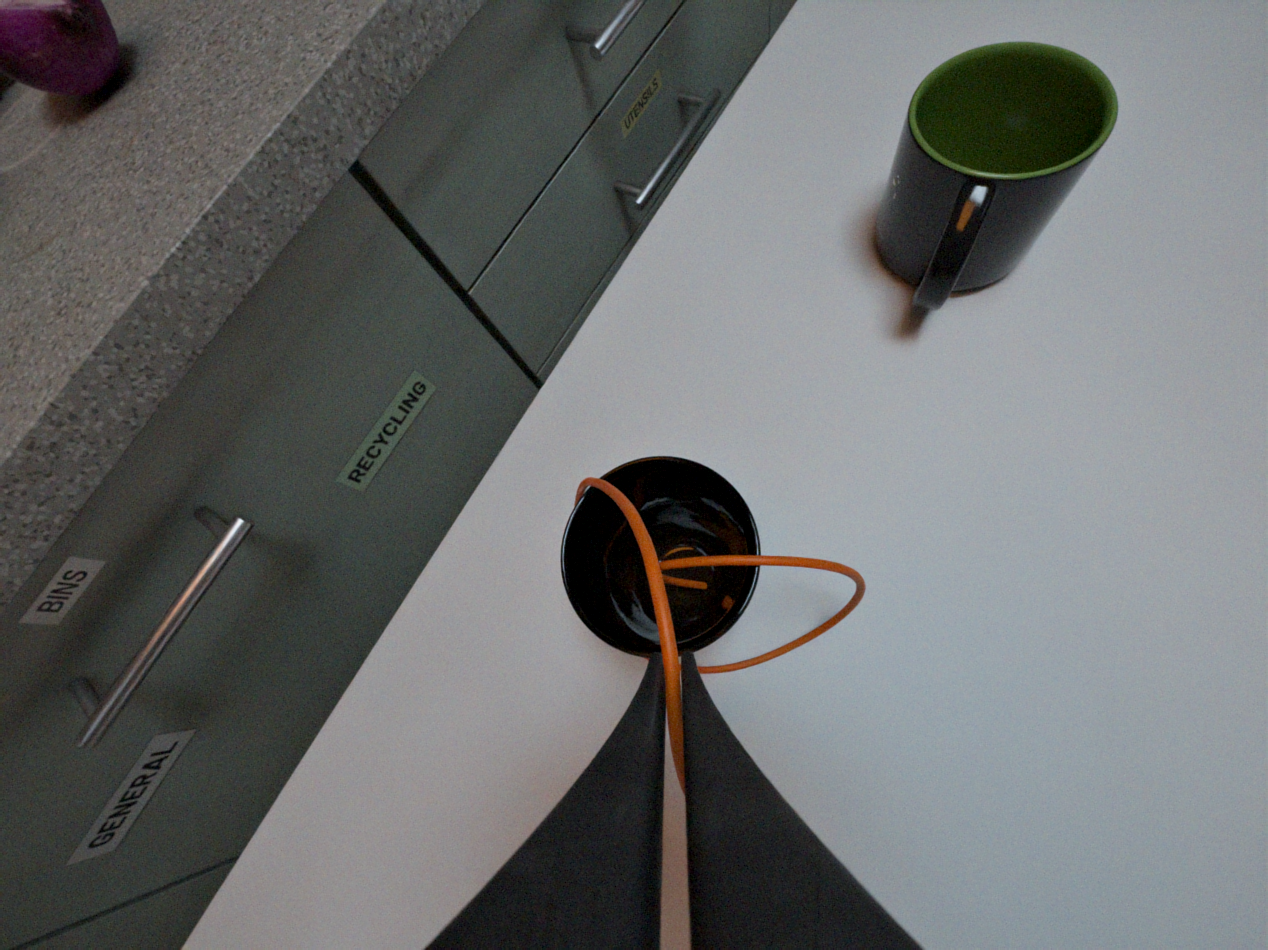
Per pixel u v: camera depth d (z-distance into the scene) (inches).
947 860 9.22
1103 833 8.81
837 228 13.68
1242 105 12.08
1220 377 10.49
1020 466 10.90
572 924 2.21
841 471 11.76
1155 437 10.45
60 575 10.80
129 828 15.31
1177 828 8.59
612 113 18.25
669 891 10.10
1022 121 11.00
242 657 15.97
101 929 16.15
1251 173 11.56
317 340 13.22
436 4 10.79
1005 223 10.04
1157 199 11.90
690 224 14.86
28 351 9.26
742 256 14.12
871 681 10.37
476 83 13.47
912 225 11.11
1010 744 9.52
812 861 2.47
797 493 11.85
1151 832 8.66
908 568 10.83
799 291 13.39
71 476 9.40
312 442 14.51
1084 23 13.81
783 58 15.97
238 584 14.64
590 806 2.97
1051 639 9.86
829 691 10.50
